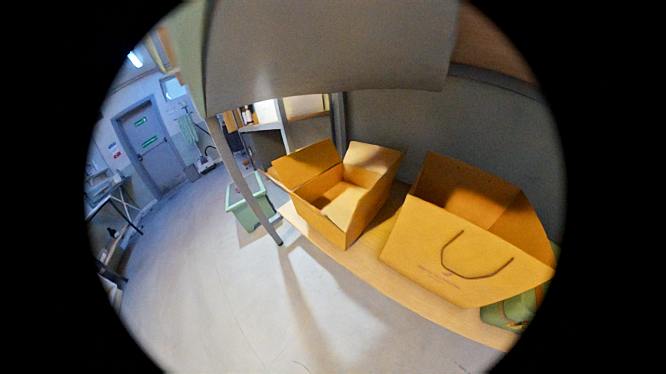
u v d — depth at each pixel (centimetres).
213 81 7.5
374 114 62.8
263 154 124.7
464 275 15.9
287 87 23.0
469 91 24.8
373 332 32.5
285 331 35.3
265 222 57.0
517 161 20.3
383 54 8.3
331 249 44.5
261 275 56.5
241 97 19.3
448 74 24.7
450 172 32.1
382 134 66.9
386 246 31.8
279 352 27.8
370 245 43.6
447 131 41.4
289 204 66.8
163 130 125.7
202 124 186.9
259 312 41.3
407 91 43.8
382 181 31.8
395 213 53.4
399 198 60.4
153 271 45.5
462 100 29.2
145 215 118.7
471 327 12.6
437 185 37.8
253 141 110.9
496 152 27.4
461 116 33.1
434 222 18.1
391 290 30.0
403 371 16.8
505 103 15.6
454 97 31.0
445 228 16.7
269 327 36.2
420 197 45.6
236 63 6.3
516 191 15.2
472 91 23.9
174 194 160.8
